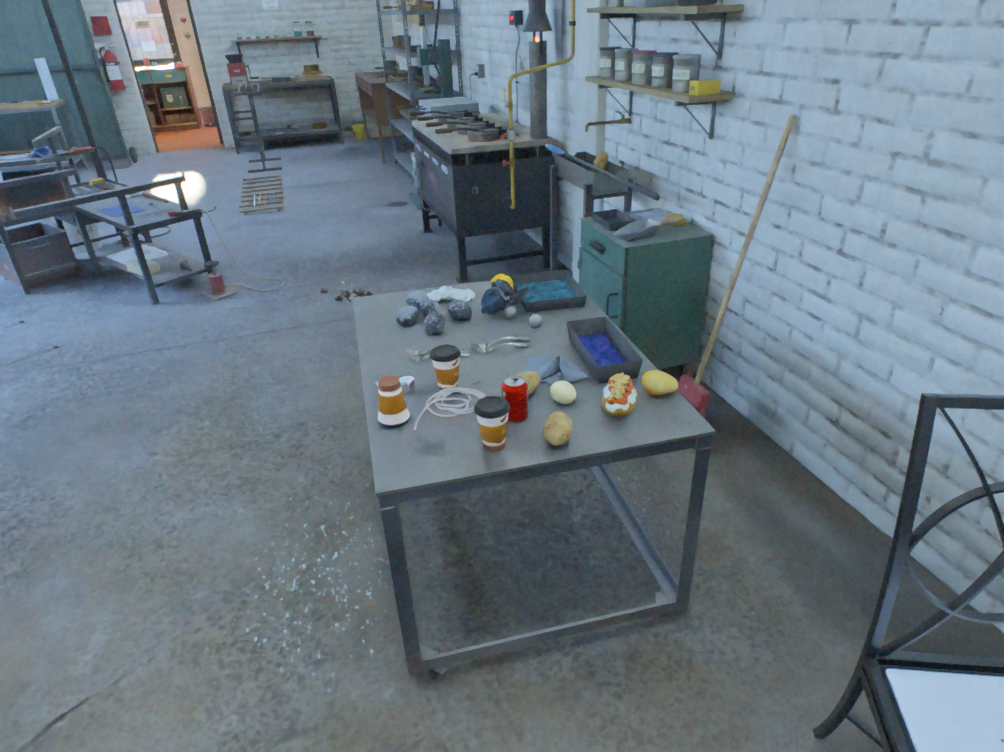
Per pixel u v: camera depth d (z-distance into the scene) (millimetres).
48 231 4870
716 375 3041
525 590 2087
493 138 4134
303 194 6670
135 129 8723
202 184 7244
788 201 2378
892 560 1249
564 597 2056
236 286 4505
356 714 1744
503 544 2267
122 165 8331
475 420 1678
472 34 5647
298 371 3411
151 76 10213
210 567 2228
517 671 1836
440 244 5114
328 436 2882
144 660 1917
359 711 1751
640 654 1868
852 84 2028
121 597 2128
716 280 2898
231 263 4922
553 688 1787
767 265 2554
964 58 1685
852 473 2323
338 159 8140
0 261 4630
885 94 1917
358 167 7688
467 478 1484
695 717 1699
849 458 2332
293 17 8683
